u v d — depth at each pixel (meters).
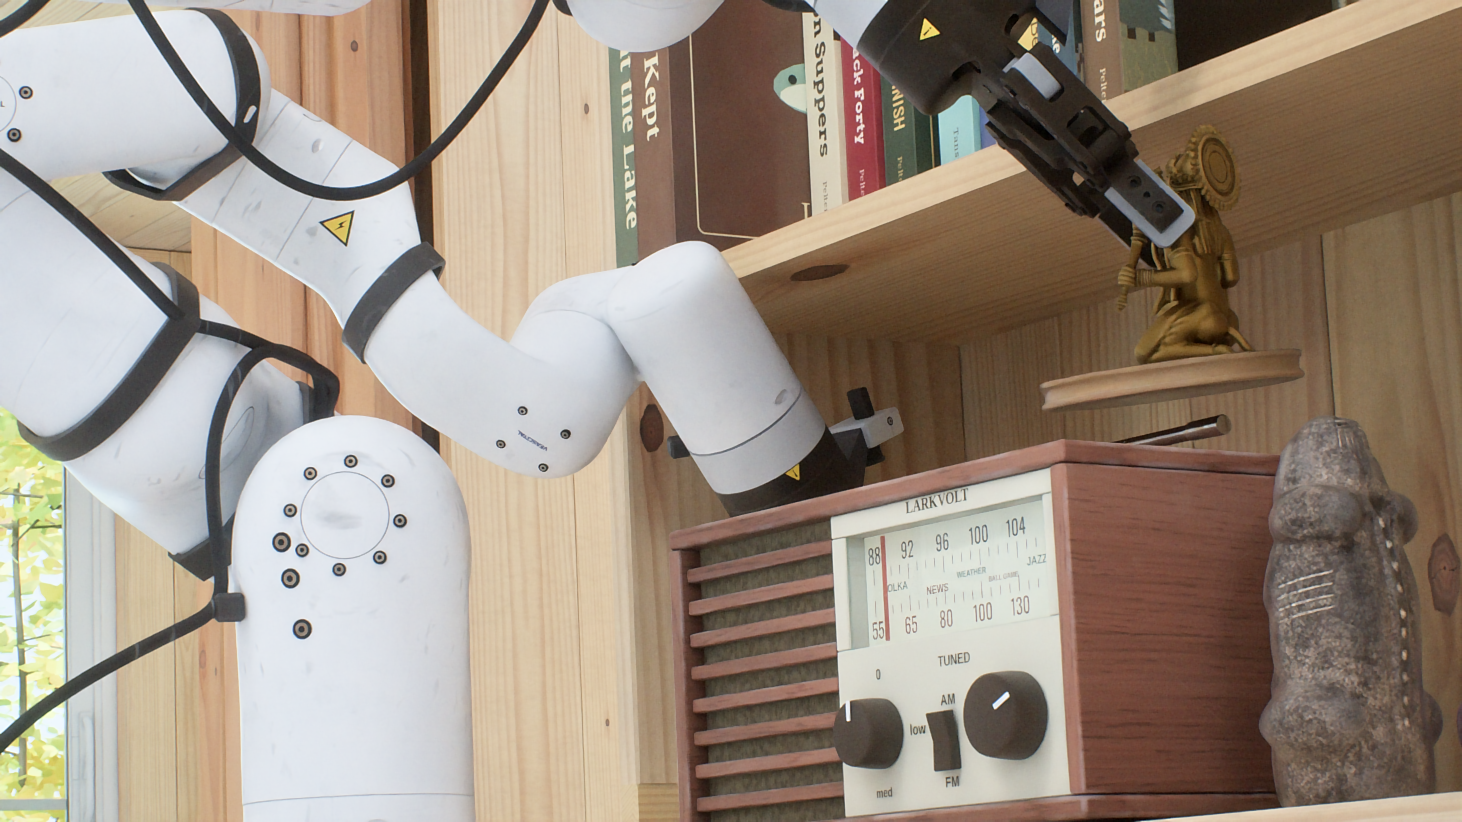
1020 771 1.376
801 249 1.804
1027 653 1.377
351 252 1.810
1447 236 1.724
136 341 1.326
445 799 1.311
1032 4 1.491
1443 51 1.443
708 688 1.587
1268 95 1.506
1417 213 1.745
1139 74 1.696
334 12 1.460
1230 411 1.867
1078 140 1.467
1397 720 1.298
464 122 1.452
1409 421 1.741
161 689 7.041
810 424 1.844
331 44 3.041
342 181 1.812
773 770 1.531
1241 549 1.409
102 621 7.080
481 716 2.960
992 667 1.396
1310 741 1.280
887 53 1.489
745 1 1.939
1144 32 1.702
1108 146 1.439
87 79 1.724
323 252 1.815
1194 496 1.399
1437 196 1.728
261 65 1.760
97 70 1.726
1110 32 1.701
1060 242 1.801
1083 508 1.362
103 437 1.325
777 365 1.831
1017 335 2.045
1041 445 1.373
